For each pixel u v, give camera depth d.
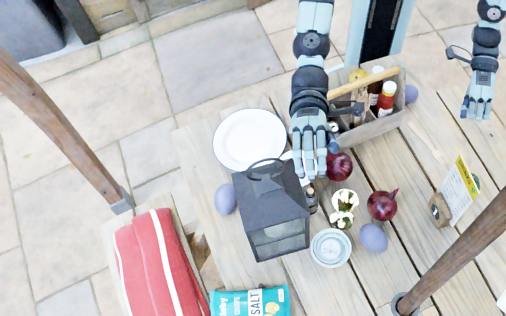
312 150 0.612
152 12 2.041
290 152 1.061
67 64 1.928
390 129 1.204
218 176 1.090
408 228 1.128
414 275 1.093
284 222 0.863
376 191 1.081
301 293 1.036
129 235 1.248
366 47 1.556
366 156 1.172
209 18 2.145
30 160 1.742
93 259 1.668
